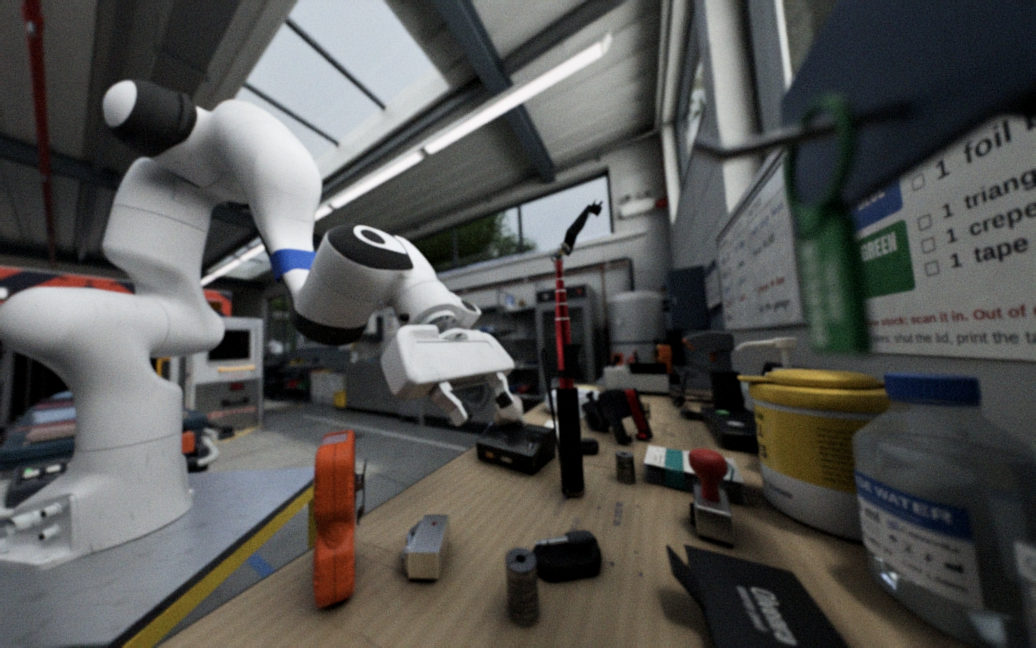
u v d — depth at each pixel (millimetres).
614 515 318
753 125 974
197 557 359
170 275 459
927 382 194
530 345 3498
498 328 3195
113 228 418
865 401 258
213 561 357
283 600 226
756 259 688
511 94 2044
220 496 516
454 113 2569
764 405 320
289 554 1410
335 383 5260
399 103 2659
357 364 4598
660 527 294
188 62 1824
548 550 253
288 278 382
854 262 76
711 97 1084
